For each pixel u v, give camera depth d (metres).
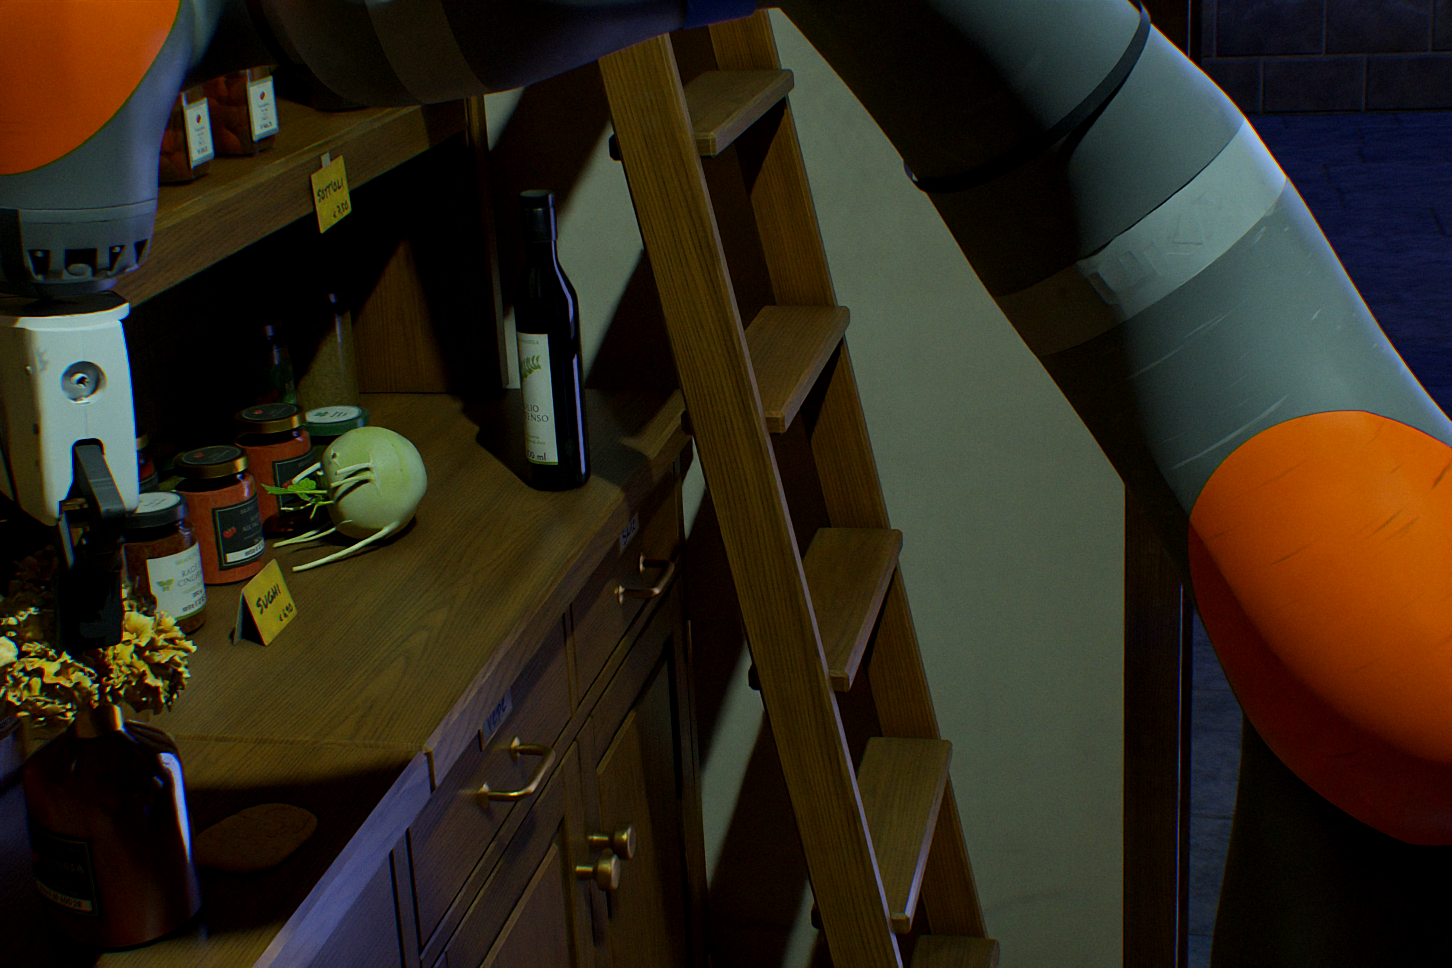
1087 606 2.393
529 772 1.851
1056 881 2.508
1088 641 2.406
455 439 2.217
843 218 2.309
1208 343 0.912
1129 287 0.913
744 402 1.832
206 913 1.309
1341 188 7.637
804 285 2.204
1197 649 3.853
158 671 1.095
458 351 2.362
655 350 2.400
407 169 2.307
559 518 1.965
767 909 2.599
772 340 2.084
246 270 2.348
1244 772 1.088
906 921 1.987
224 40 1.079
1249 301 0.911
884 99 0.887
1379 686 0.889
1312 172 7.938
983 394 2.339
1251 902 1.054
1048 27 0.865
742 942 2.620
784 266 2.202
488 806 1.743
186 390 2.212
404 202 2.320
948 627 2.434
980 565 2.403
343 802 1.441
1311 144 8.470
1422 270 6.426
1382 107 9.060
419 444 2.207
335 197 1.923
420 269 2.340
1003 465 2.360
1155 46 0.902
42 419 1.025
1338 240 6.862
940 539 2.403
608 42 0.977
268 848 1.368
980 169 0.899
